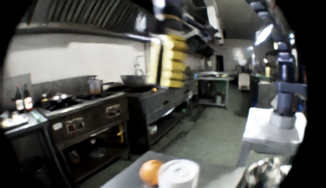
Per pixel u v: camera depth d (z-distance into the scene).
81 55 1.714
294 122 0.329
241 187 0.131
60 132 0.887
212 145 1.903
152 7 2.156
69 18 1.227
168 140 2.218
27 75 0.939
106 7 1.507
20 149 0.920
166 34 0.185
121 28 2.074
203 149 1.837
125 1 1.611
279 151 0.297
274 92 2.026
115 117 1.422
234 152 1.606
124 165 1.596
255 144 0.368
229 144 1.837
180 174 0.181
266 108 2.176
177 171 0.191
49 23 1.043
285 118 0.352
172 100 2.284
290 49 0.307
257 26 5.042
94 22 1.566
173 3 0.185
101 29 1.721
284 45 0.319
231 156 1.535
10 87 0.760
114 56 2.263
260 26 4.902
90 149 1.517
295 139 0.261
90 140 1.609
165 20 0.185
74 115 1.009
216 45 9.926
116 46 2.277
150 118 1.768
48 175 0.723
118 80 2.392
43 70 1.246
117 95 1.420
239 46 8.933
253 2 0.268
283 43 0.319
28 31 0.903
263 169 0.118
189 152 1.812
